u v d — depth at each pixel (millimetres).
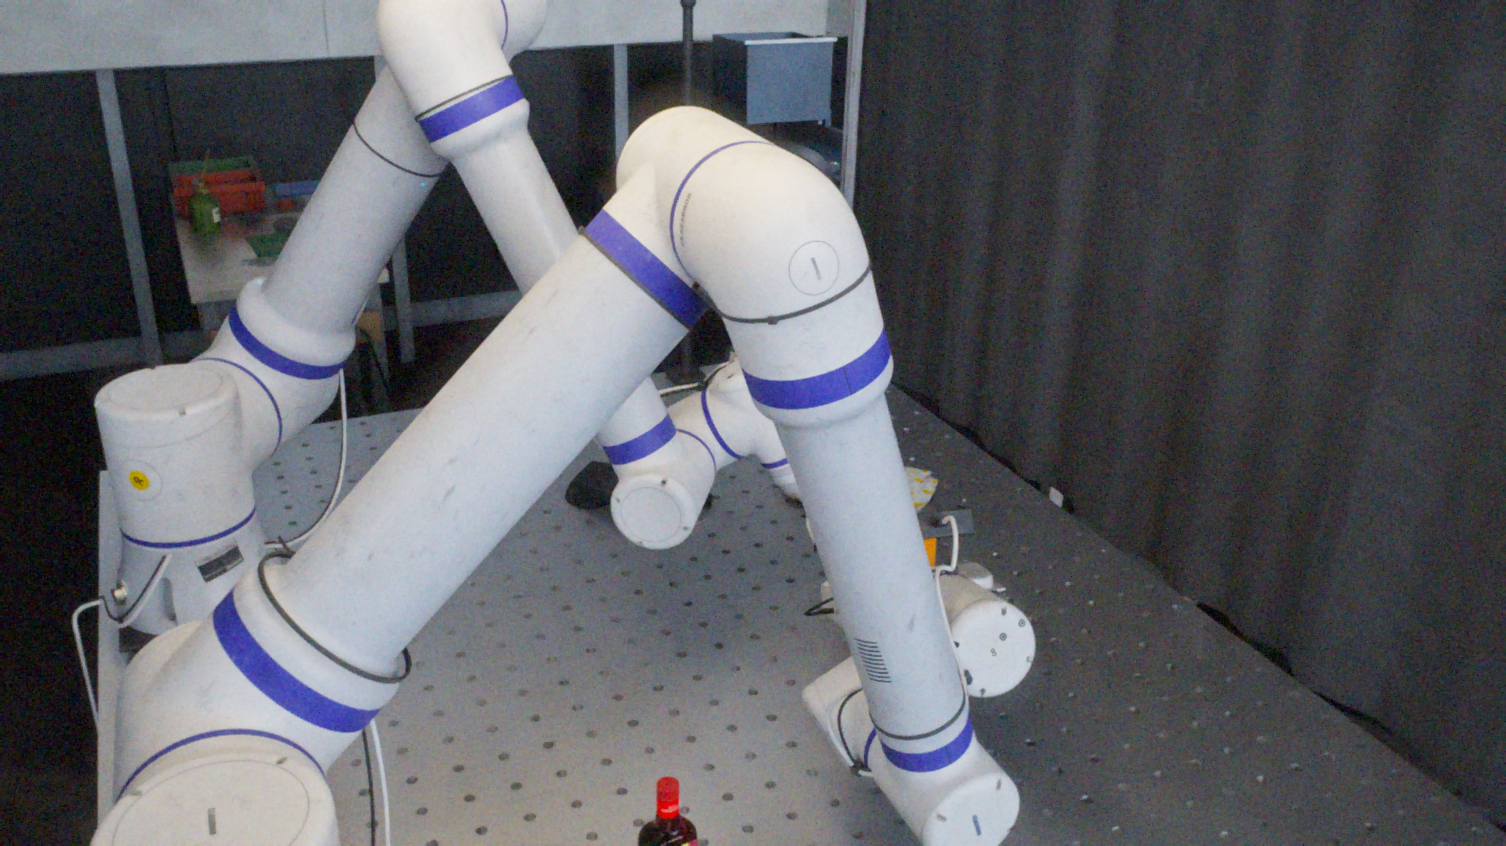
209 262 3122
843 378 921
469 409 993
